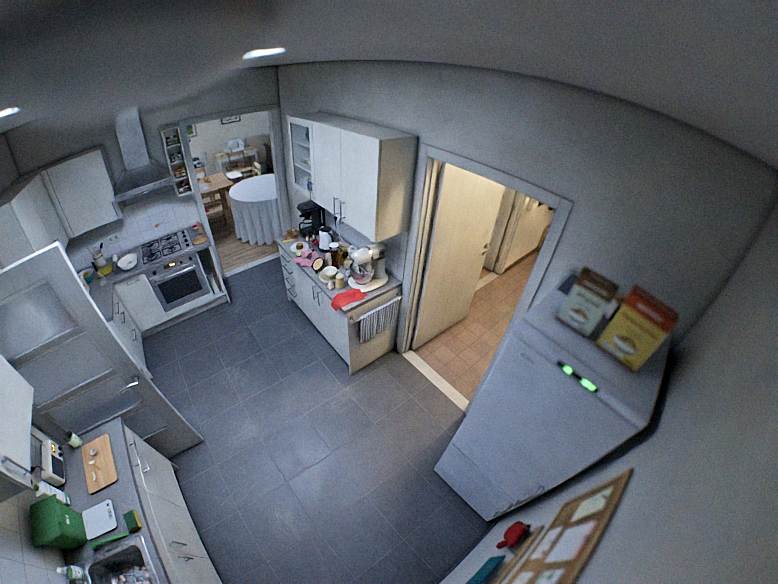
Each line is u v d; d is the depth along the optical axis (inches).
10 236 45.52
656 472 22.63
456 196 85.88
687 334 39.19
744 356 18.60
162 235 118.38
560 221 52.75
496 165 59.18
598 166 43.17
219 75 8.77
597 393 34.12
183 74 7.08
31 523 24.52
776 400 11.16
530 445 47.88
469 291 128.70
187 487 73.69
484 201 97.08
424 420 101.34
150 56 5.57
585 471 44.53
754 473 9.65
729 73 5.00
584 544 23.77
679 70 7.77
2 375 28.27
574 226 51.26
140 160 89.49
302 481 81.73
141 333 114.35
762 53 2.71
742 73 4.36
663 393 35.31
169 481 64.72
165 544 42.06
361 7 10.62
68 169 68.91
